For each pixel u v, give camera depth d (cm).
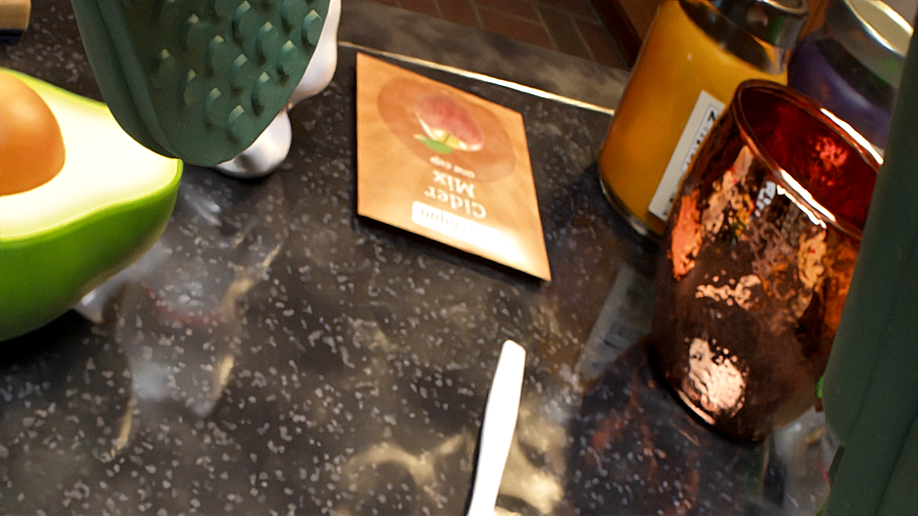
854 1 54.4
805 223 39.5
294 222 45.0
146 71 10.4
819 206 39.1
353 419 39.7
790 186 39.4
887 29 53.8
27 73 45.2
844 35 53.4
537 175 53.5
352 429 39.4
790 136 46.5
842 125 44.9
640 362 47.5
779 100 45.3
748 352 42.5
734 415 45.0
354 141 49.9
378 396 40.8
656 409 46.0
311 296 42.7
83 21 10.3
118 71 10.5
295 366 40.2
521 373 43.8
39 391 35.7
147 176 35.5
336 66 53.3
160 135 11.1
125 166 35.4
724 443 46.3
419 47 57.1
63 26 48.0
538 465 41.5
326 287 43.3
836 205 46.8
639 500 42.3
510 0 302.2
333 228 45.6
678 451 44.9
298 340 41.1
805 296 40.5
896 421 6.4
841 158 45.8
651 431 45.0
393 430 40.0
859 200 45.8
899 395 6.2
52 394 35.8
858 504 7.2
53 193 33.6
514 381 43.2
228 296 41.2
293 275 43.1
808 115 45.5
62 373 36.5
